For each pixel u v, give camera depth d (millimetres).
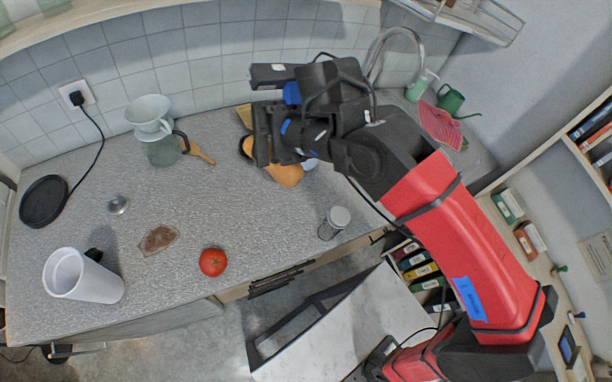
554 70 459
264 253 543
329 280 1413
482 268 140
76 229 527
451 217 153
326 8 552
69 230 523
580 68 368
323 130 243
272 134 324
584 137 428
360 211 617
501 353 121
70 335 451
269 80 273
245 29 552
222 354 1167
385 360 384
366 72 745
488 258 137
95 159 631
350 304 547
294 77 285
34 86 426
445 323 1202
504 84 674
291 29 591
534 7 419
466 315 205
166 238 540
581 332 468
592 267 454
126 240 528
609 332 364
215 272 468
